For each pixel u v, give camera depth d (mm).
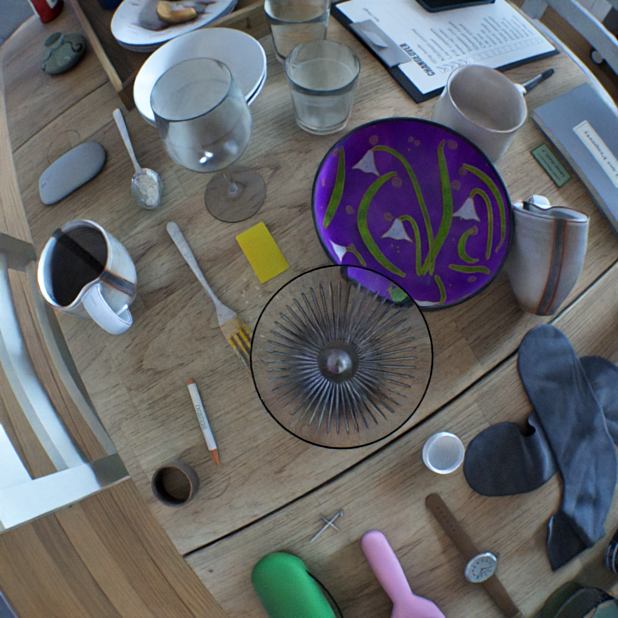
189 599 1037
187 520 392
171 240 447
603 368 405
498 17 503
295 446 405
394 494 393
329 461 401
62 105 494
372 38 473
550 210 385
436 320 424
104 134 478
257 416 411
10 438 1135
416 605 354
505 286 428
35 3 483
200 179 459
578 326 418
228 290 435
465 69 386
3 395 1163
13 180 1315
